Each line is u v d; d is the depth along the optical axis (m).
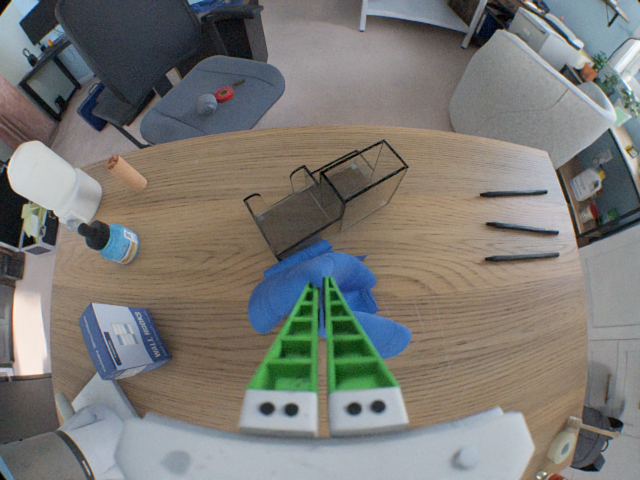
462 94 1.009
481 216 0.290
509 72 0.650
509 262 0.273
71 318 0.244
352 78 1.360
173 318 0.253
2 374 0.601
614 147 0.764
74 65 1.314
